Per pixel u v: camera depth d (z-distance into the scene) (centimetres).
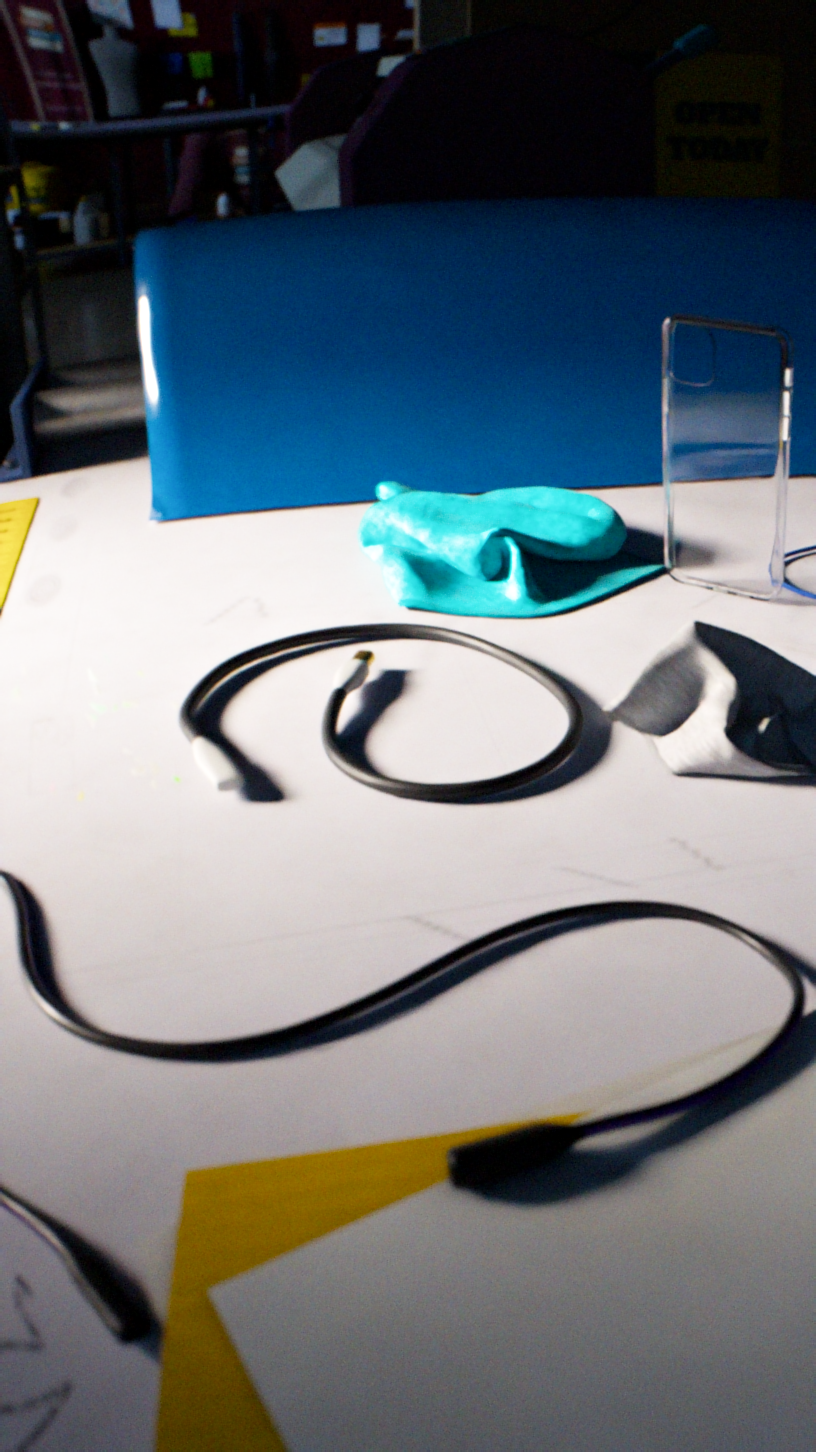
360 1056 42.3
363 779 56.0
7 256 362.2
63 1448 29.9
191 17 1040.0
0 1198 35.5
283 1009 44.0
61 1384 31.4
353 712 62.3
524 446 98.3
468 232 98.3
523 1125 38.9
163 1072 41.0
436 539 76.4
